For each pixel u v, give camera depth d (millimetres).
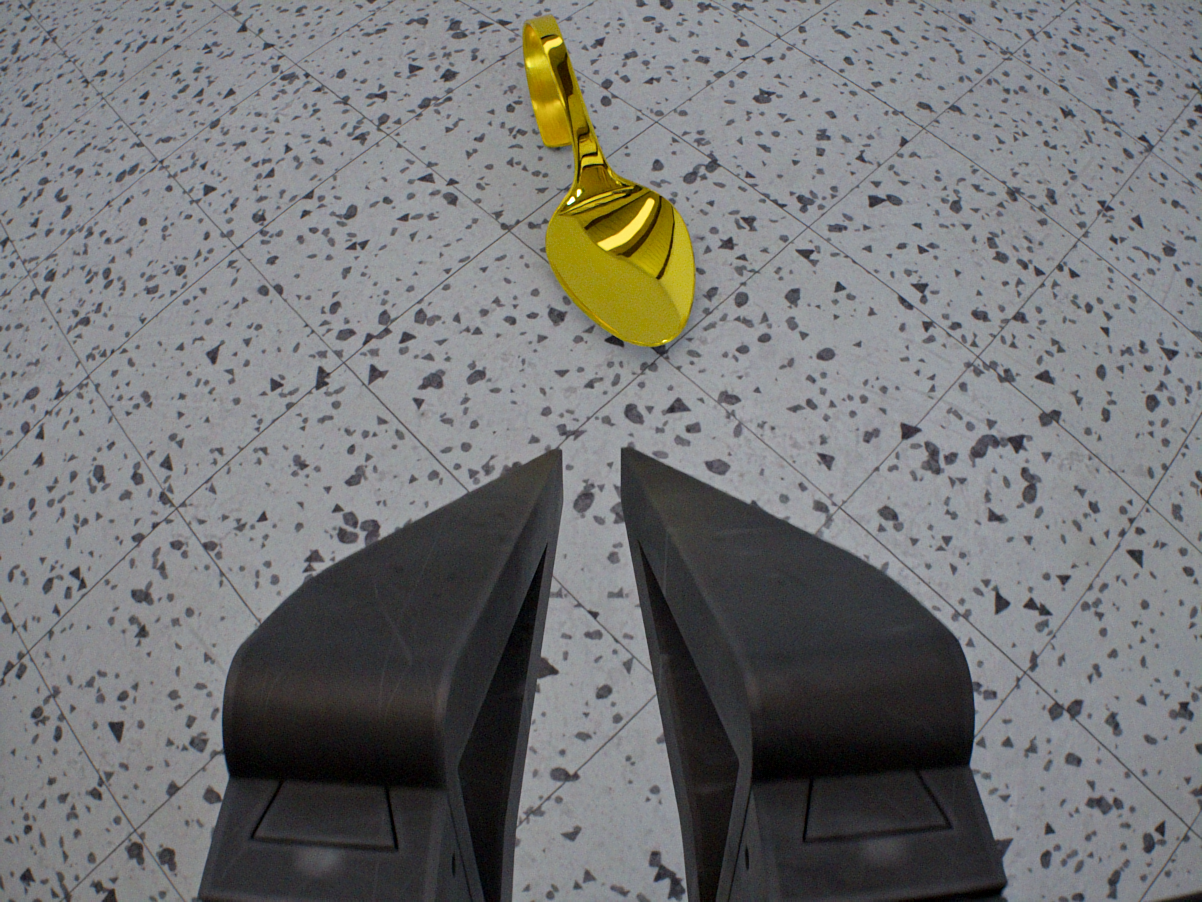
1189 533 235
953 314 268
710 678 86
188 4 360
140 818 216
